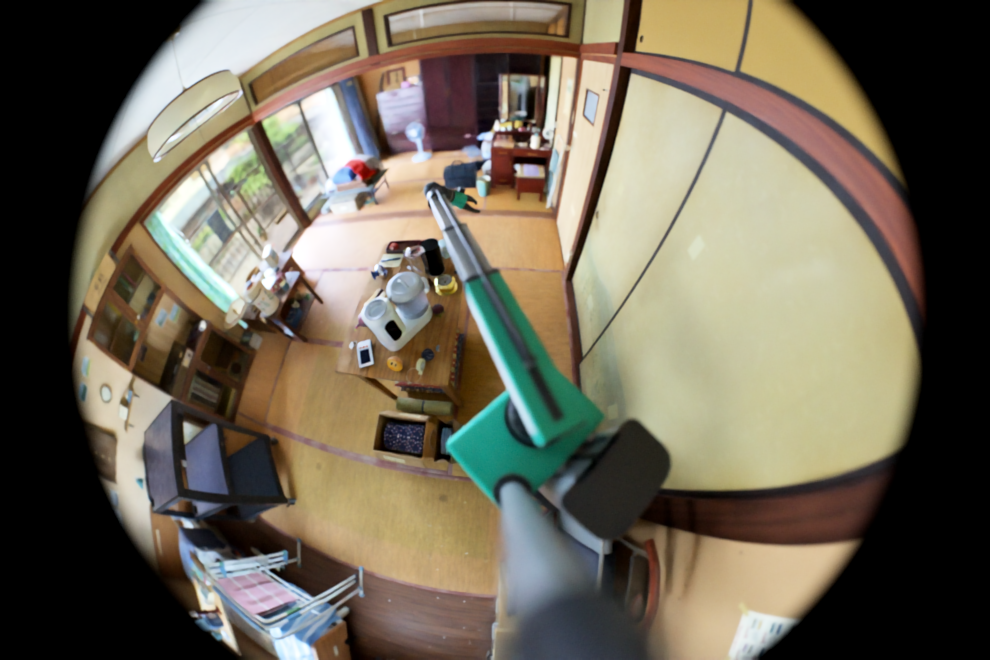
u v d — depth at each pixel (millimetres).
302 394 1628
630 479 379
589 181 1469
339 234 2712
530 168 2717
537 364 473
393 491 1304
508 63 2565
